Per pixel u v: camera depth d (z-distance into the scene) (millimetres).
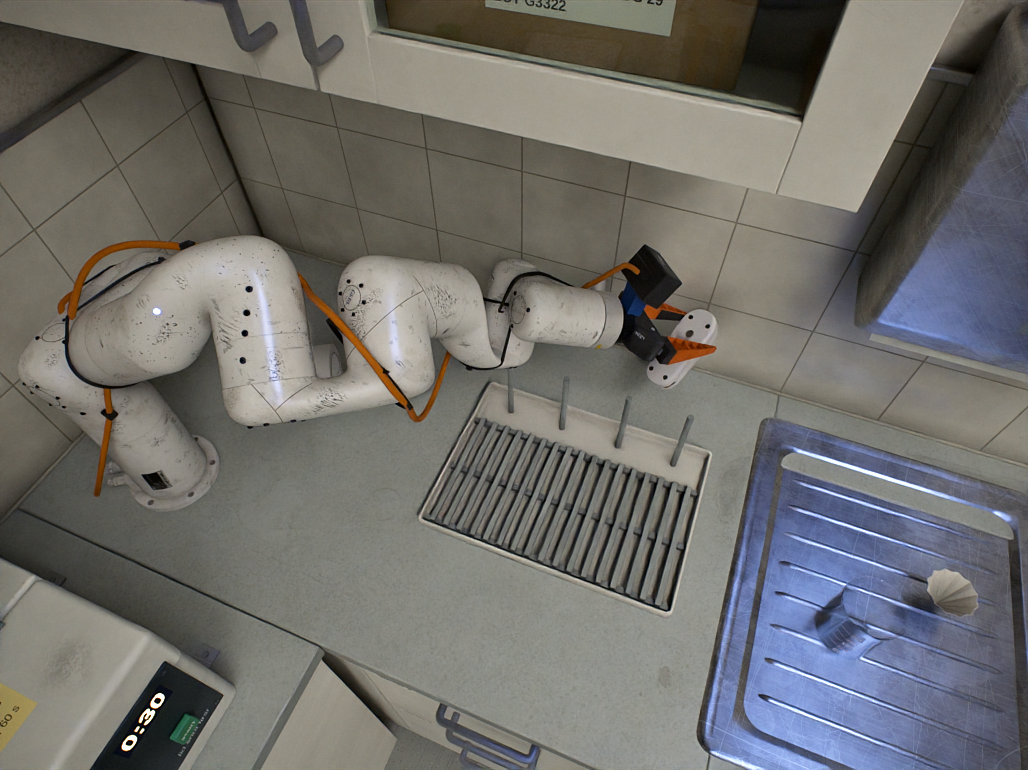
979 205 578
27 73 771
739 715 757
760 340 973
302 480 946
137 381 654
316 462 964
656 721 754
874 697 772
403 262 628
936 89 637
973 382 884
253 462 964
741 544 882
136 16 545
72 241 881
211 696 699
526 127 485
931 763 728
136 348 576
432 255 1107
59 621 583
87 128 853
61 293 889
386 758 1385
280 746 836
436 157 941
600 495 927
